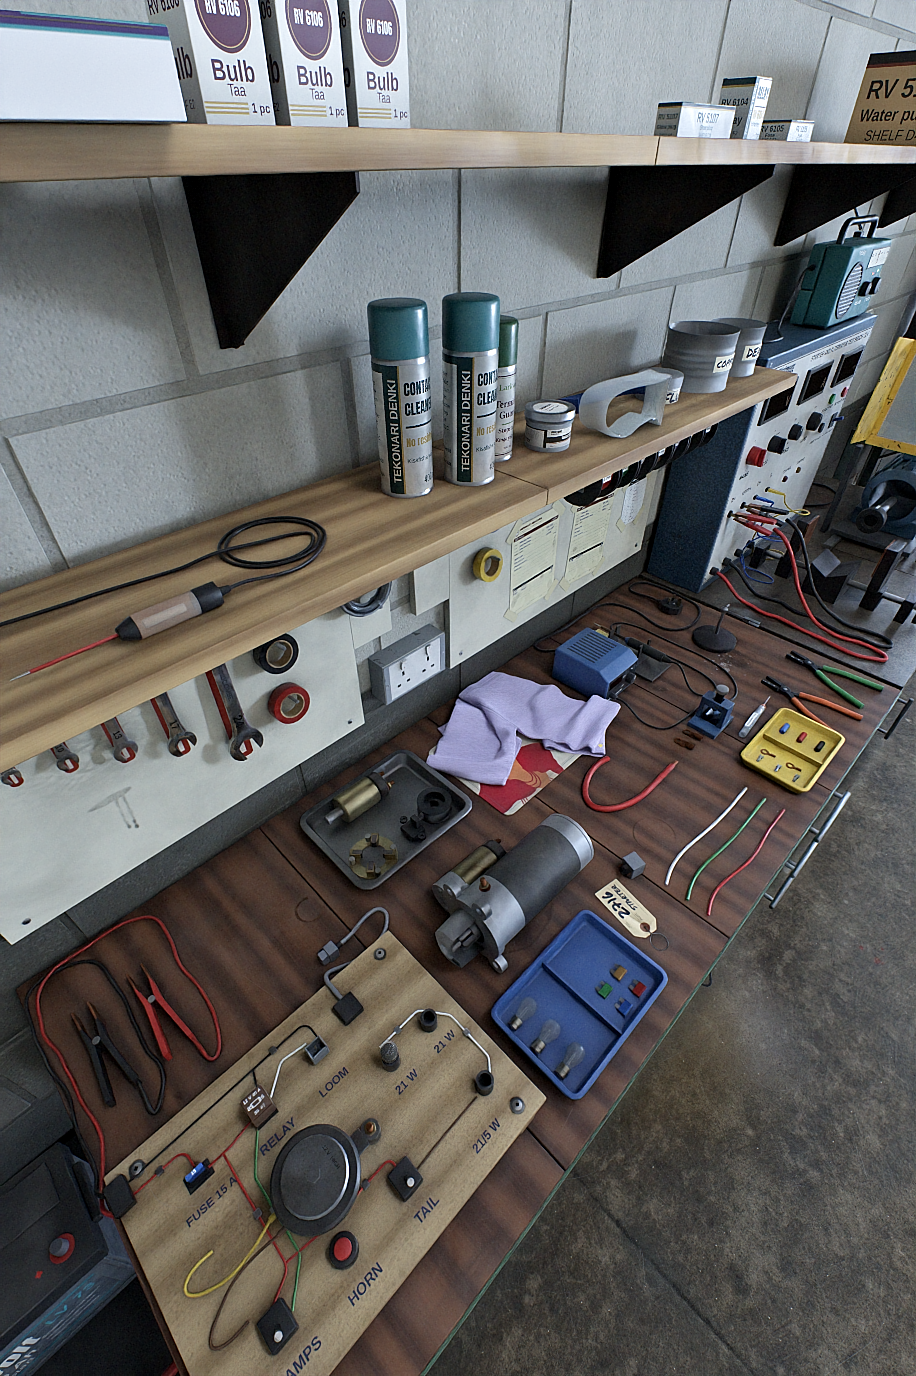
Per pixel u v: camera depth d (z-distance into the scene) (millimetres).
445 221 768
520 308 926
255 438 728
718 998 1696
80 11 462
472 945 874
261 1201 657
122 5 477
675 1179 1394
